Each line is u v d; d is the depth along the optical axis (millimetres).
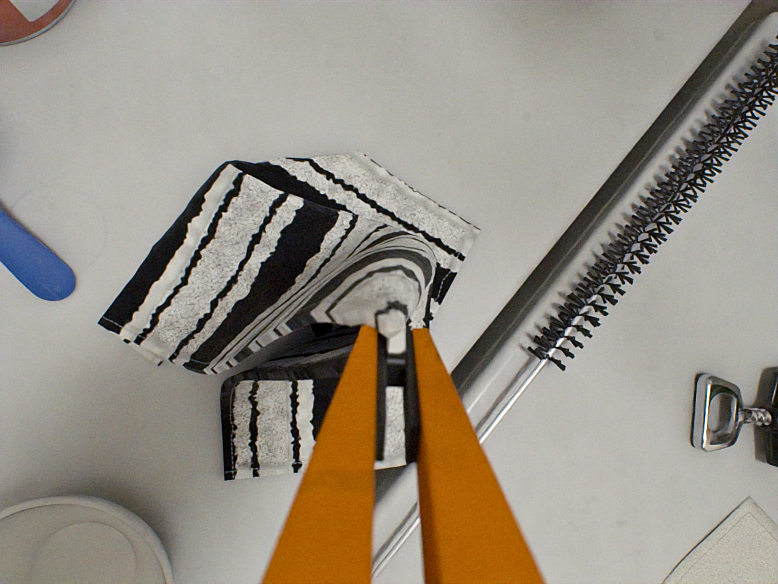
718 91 381
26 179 287
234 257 298
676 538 372
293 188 306
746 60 385
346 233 307
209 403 306
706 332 377
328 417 84
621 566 363
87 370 293
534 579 60
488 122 343
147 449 299
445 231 333
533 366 349
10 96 285
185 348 282
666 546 370
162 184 301
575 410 356
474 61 341
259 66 313
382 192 323
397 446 319
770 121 389
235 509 309
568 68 355
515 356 347
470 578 60
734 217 382
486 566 61
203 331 288
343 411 86
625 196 369
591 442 358
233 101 310
